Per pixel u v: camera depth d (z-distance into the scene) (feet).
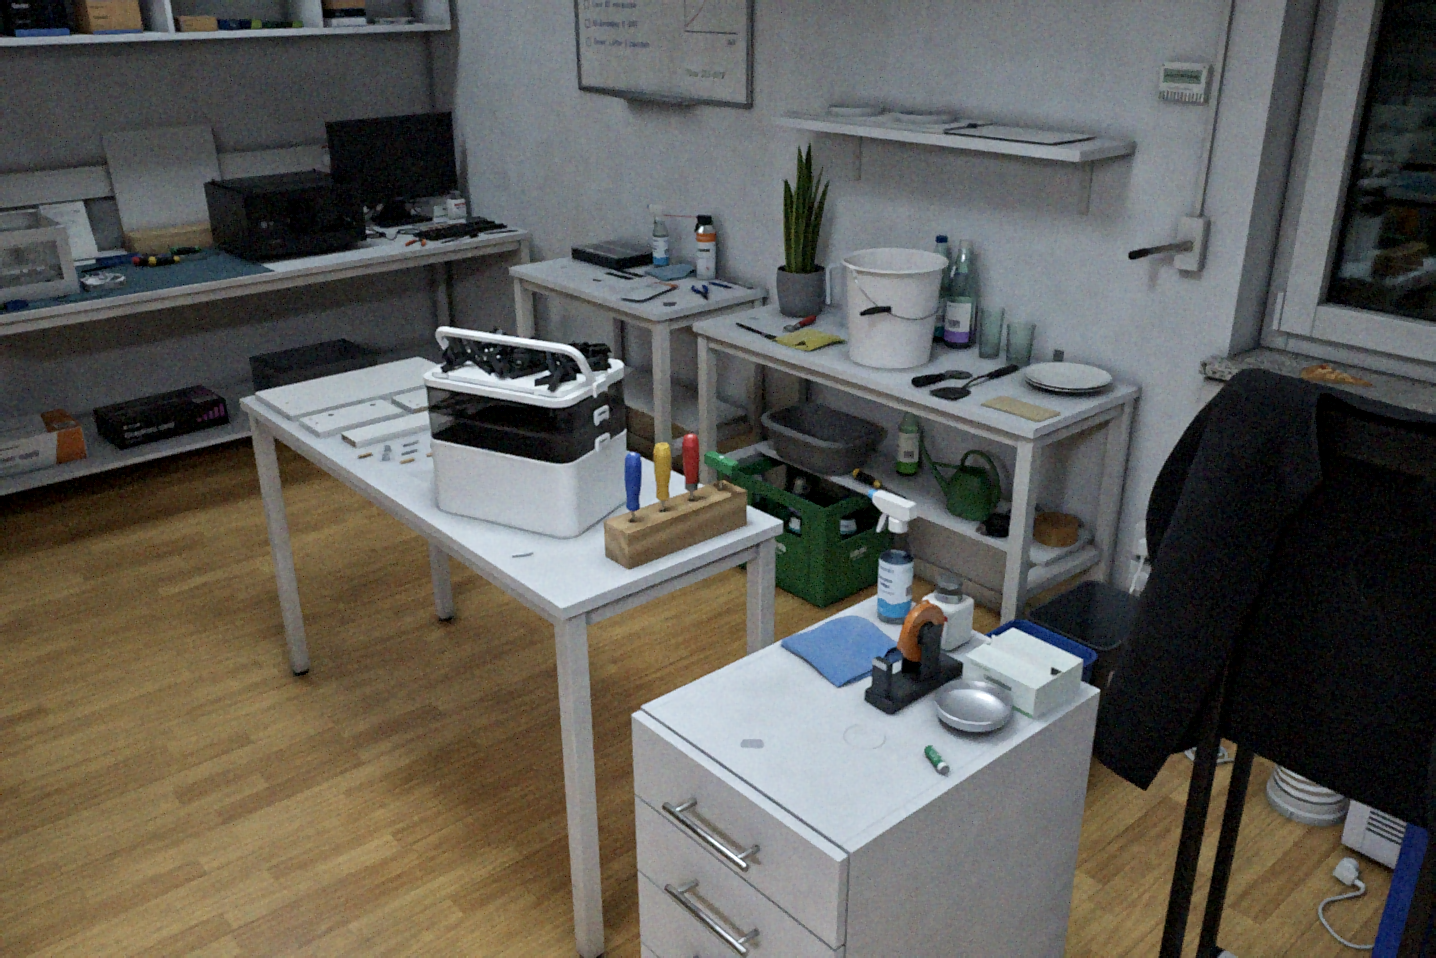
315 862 8.272
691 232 13.501
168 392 15.045
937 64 10.374
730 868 5.376
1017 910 5.929
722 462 7.071
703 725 5.570
